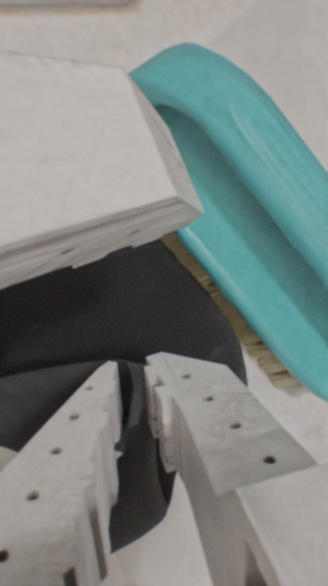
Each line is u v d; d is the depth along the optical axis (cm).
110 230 5.2
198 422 7.9
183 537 18.7
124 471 13.2
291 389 21.4
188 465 8.4
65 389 12.9
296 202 13.5
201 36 22.4
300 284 17.4
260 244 17.1
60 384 12.5
